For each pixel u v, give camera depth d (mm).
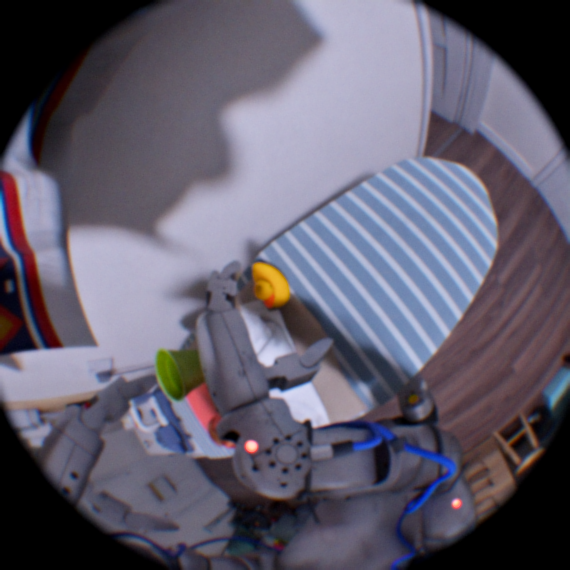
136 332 409
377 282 261
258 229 421
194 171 223
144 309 371
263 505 1307
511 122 307
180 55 82
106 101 75
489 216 175
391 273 252
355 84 210
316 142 300
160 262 310
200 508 1260
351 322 276
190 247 334
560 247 345
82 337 88
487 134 576
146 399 484
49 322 65
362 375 263
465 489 56
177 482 1434
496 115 382
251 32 88
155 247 278
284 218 446
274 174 316
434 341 217
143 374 638
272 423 96
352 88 216
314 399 282
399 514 99
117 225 199
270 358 303
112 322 320
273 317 323
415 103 298
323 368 291
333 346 287
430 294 224
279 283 301
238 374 118
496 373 625
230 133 206
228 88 148
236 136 215
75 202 127
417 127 397
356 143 353
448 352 815
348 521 122
